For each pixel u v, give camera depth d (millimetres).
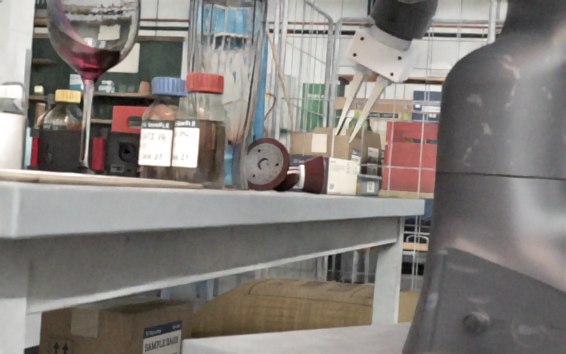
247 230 962
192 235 824
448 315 712
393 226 1737
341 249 1358
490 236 706
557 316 666
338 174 1359
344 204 1200
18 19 5232
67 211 547
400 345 808
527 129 708
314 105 9516
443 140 750
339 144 3079
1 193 500
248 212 849
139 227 638
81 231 564
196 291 7724
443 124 752
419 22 1473
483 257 699
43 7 10243
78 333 1537
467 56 749
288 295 2393
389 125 3169
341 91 7520
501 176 710
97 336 1526
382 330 889
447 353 710
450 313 711
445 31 9325
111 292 685
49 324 1557
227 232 907
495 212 708
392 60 1497
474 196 718
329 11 9655
